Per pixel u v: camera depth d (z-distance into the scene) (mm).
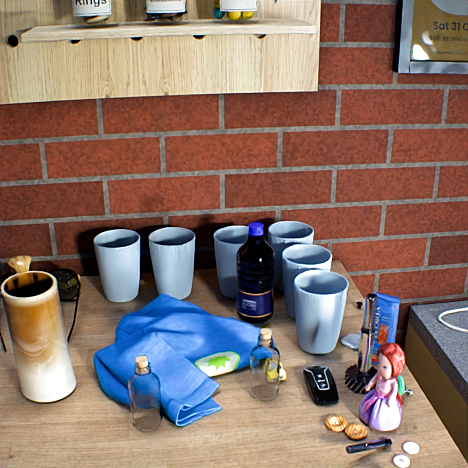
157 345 874
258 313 989
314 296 873
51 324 762
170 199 1124
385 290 1271
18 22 928
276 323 1008
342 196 1171
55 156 1061
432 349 1186
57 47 953
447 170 1180
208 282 1136
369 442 723
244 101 1071
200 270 1180
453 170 1182
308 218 1179
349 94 1092
